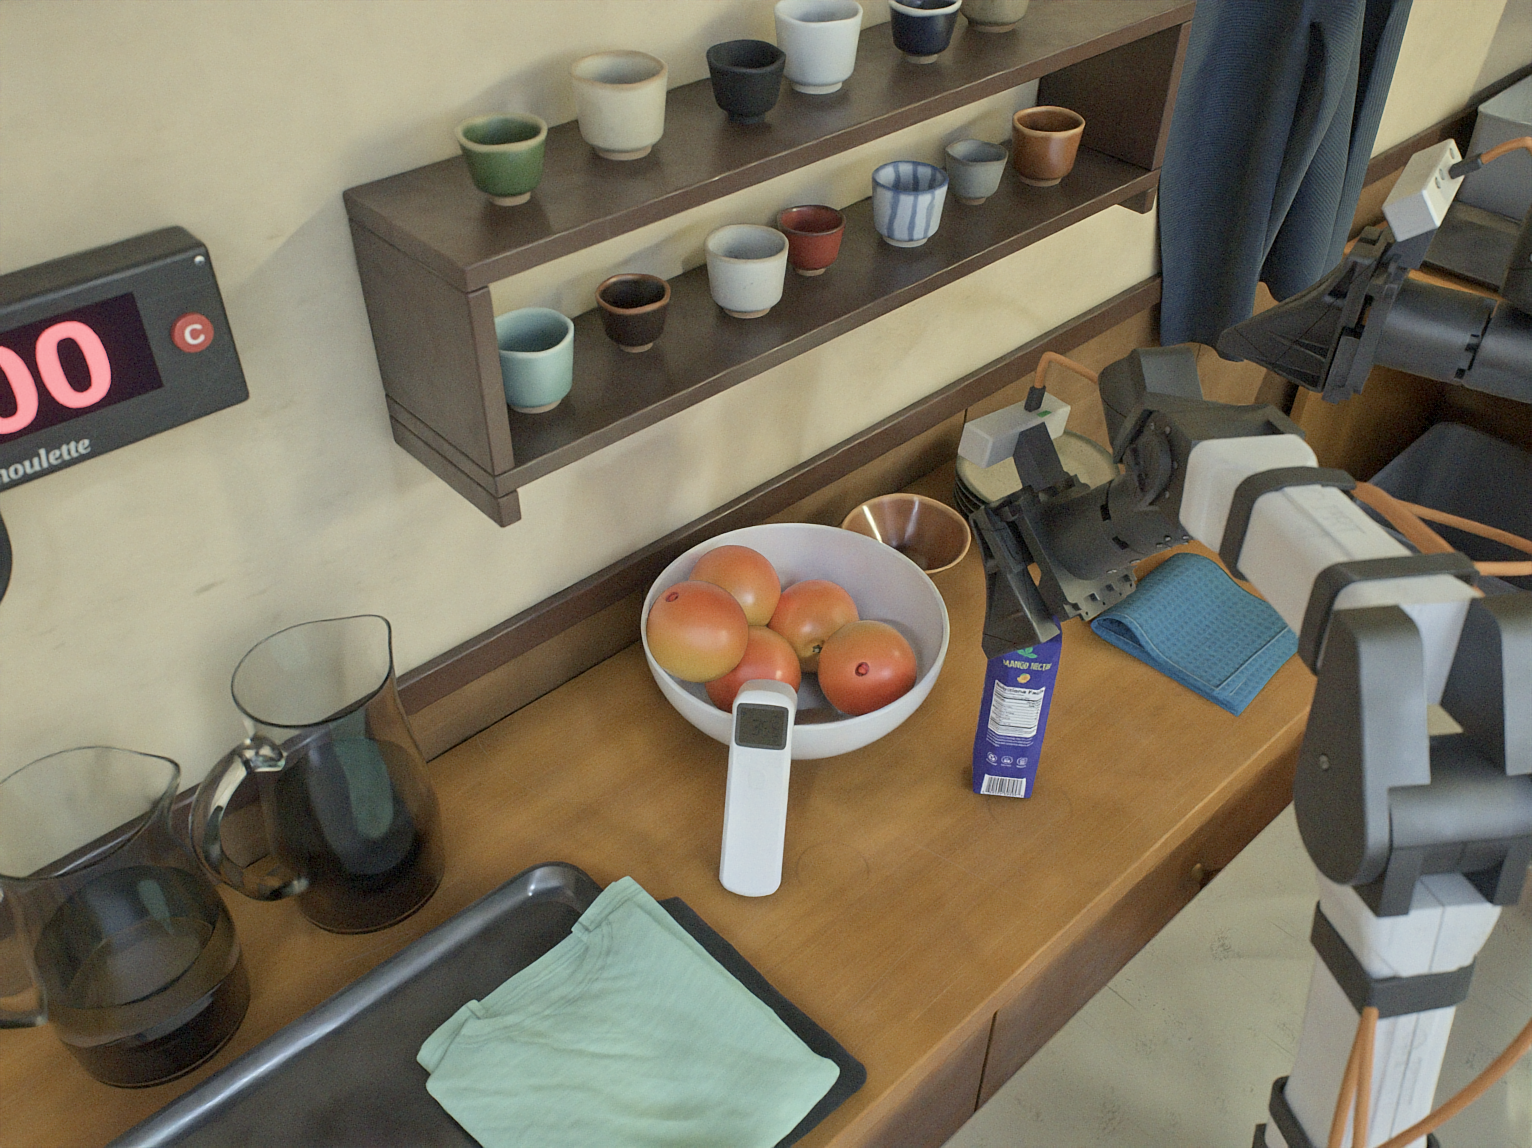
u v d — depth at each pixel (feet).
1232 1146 2.877
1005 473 4.368
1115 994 3.152
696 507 3.866
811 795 3.514
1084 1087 2.973
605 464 3.519
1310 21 4.370
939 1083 3.126
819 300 3.262
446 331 2.553
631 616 3.903
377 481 3.037
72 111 2.246
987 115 3.917
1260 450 2.415
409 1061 2.871
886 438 4.297
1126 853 3.382
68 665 2.732
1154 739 3.682
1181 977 3.189
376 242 2.612
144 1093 2.872
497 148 2.468
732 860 3.235
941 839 3.408
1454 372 2.831
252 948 3.145
